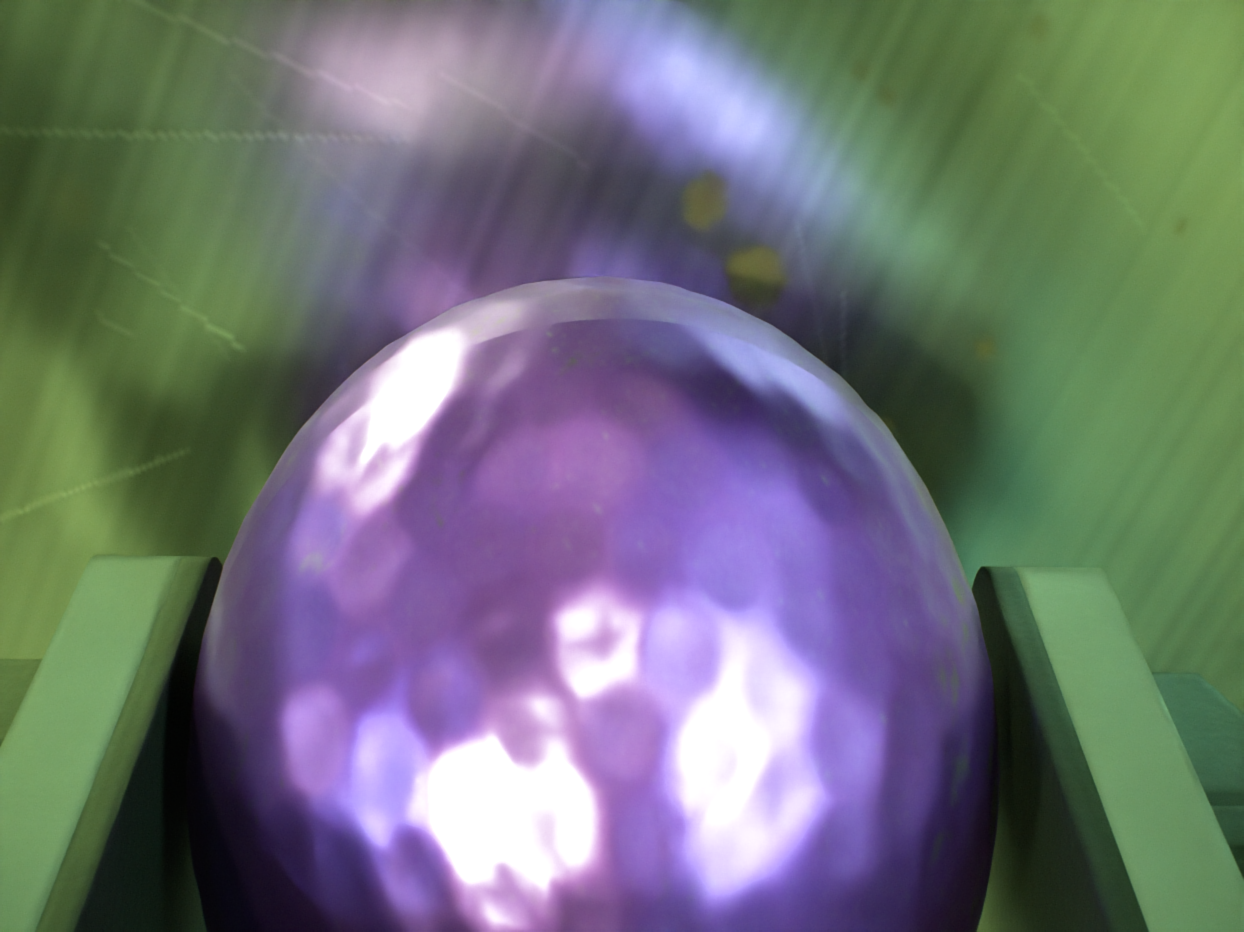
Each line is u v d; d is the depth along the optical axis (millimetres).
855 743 84
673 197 112
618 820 80
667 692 81
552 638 81
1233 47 111
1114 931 79
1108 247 115
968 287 116
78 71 106
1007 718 99
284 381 114
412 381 91
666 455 85
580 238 112
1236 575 126
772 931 82
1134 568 125
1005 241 115
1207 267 117
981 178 113
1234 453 122
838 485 88
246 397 115
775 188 112
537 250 112
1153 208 115
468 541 83
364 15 106
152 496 117
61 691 93
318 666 85
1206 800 87
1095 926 82
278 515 91
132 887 88
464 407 88
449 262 112
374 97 108
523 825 80
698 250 113
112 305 111
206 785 91
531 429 86
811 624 84
